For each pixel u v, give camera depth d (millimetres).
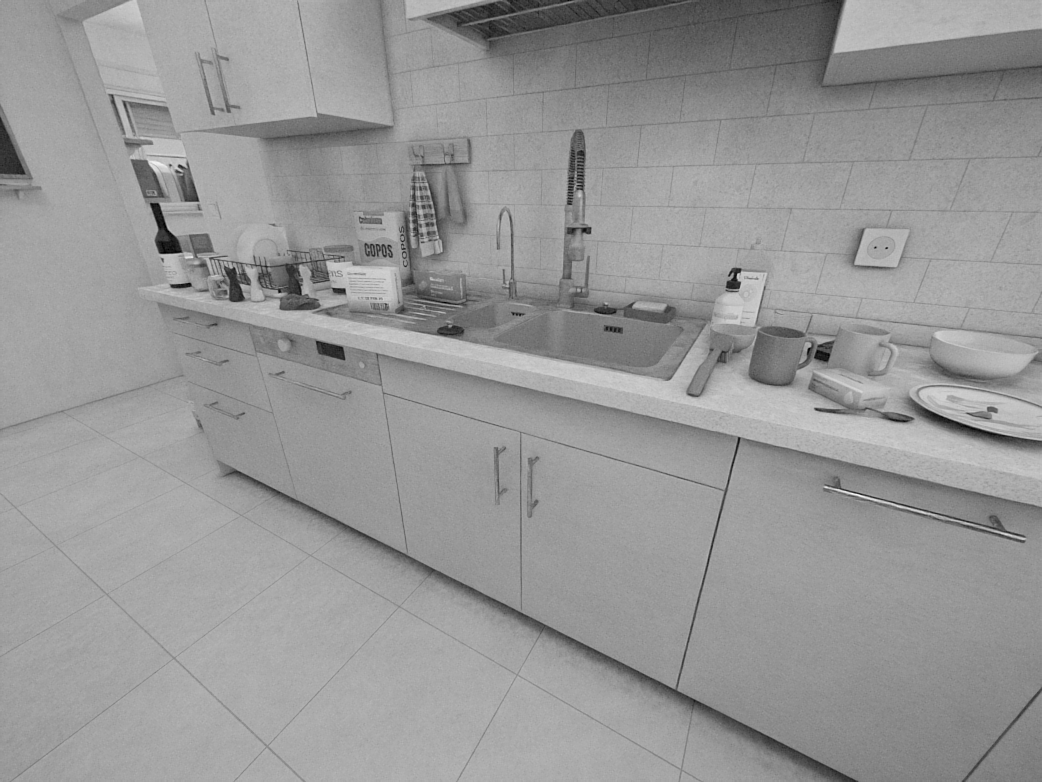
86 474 2057
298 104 1275
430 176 1526
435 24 1081
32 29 2256
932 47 699
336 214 1821
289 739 1060
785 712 932
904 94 895
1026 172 853
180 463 2143
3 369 2416
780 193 1057
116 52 4129
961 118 869
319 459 1521
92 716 1106
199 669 1216
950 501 639
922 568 692
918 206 947
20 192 2295
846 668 823
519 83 1261
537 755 1032
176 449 2260
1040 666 662
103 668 1217
